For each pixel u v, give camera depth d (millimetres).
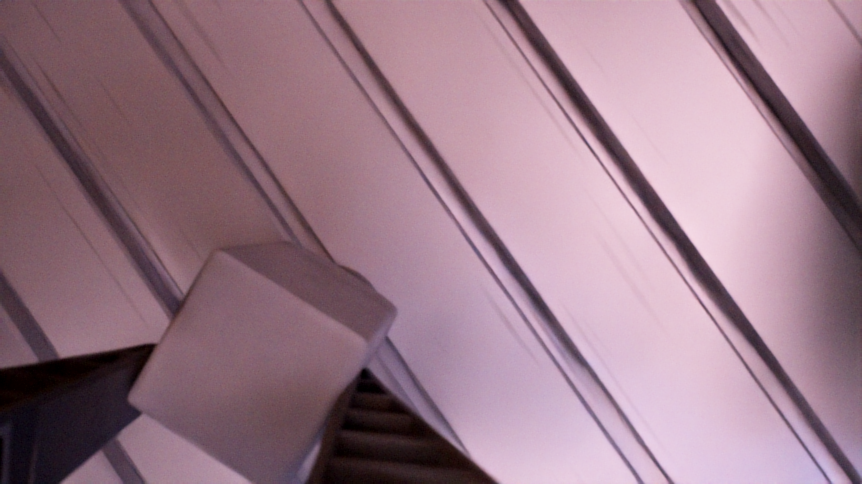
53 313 252
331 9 252
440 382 241
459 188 247
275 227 244
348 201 241
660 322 234
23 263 252
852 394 229
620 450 240
